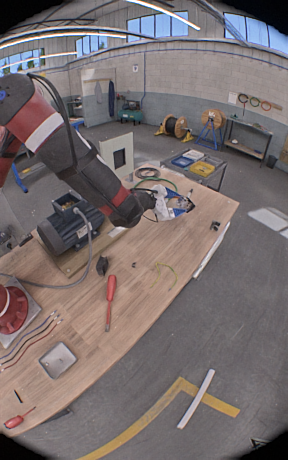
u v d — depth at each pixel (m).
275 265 1.704
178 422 0.778
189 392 0.955
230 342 1.207
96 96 4.925
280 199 2.621
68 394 0.370
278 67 1.897
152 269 0.699
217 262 1.768
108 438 0.667
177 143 4.145
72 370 0.430
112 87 5.001
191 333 1.293
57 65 5.227
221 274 1.668
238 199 2.538
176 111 4.584
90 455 0.499
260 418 0.643
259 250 1.860
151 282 0.660
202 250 0.761
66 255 0.715
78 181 0.326
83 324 0.543
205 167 1.444
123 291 0.634
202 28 2.182
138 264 0.715
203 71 3.227
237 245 1.918
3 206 0.597
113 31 1.970
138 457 0.527
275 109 2.736
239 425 0.655
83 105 4.852
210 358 1.134
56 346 0.475
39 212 2.325
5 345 0.435
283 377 0.871
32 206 2.429
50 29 1.166
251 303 1.431
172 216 0.660
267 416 0.632
